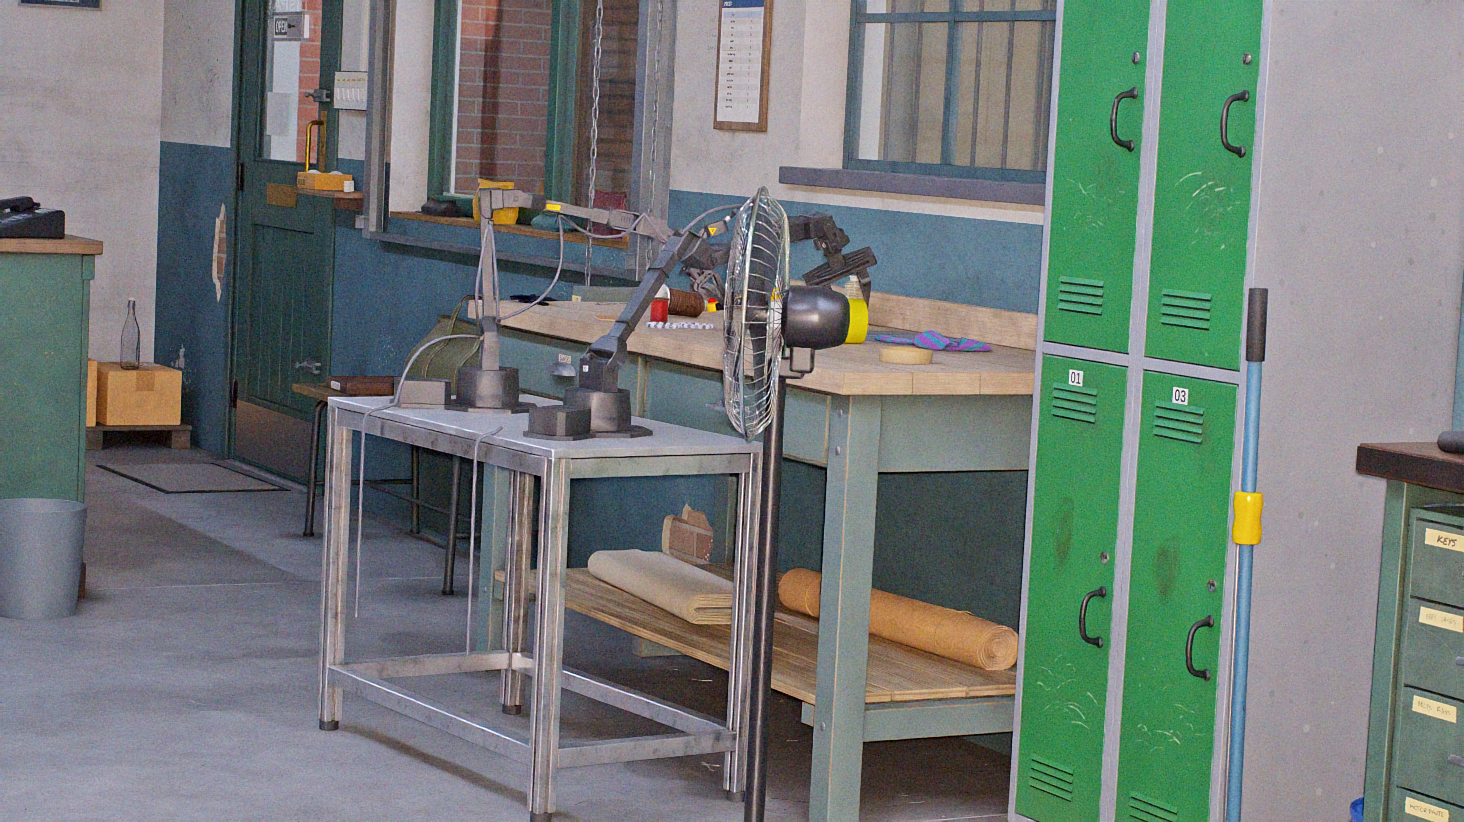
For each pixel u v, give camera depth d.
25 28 10.848
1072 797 5.133
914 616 5.936
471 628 7.292
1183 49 4.845
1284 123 4.683
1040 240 5.997
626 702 5.873
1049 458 5.190
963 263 6.250
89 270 7.366
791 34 6.894
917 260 6.411
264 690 6.400
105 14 10.988
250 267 10.263
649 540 7.554
